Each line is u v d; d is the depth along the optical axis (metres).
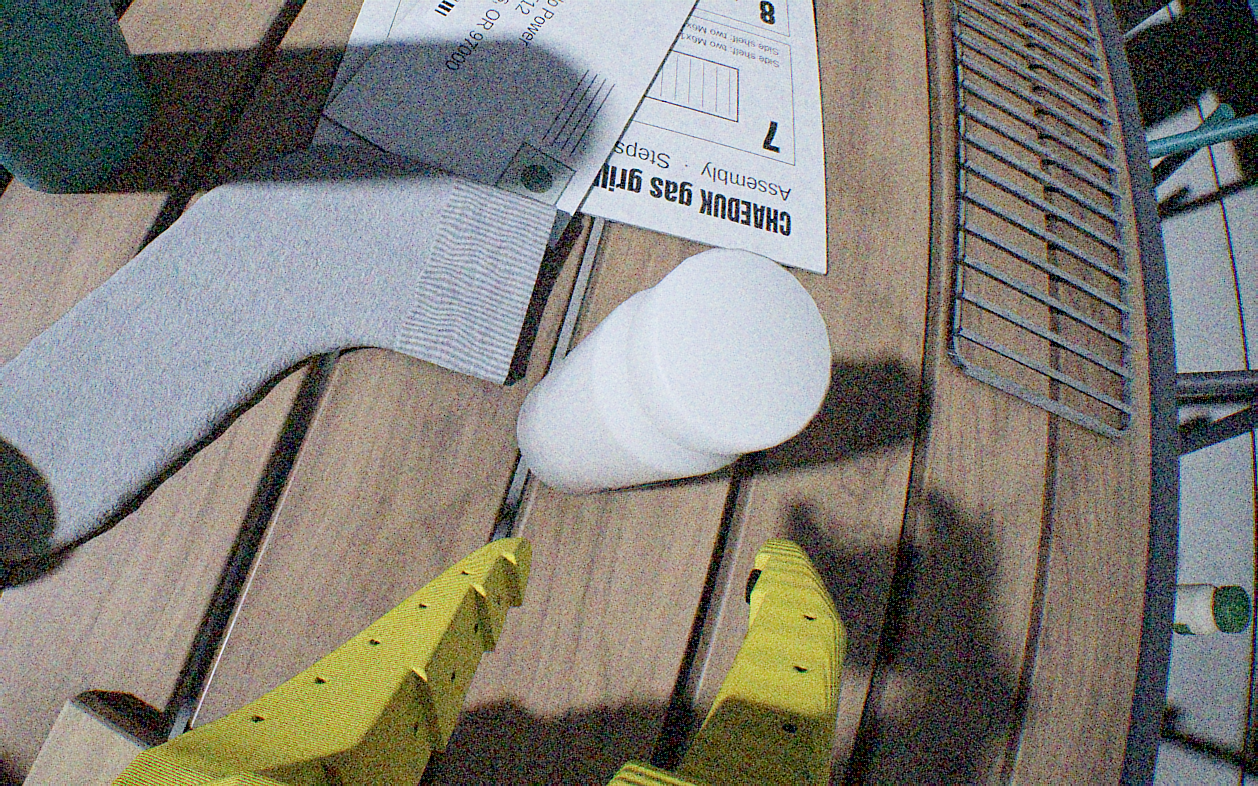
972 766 0.190
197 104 0.279
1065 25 0.348
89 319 0.234
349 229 0.254
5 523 0.204
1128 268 0.274
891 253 0.272
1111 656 0.204
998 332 0.261
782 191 0.277
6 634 0.195
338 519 0.221
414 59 0.288
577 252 0.263
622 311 0.150
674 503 0.228
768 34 0.312
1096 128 0.316
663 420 0.124
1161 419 0.247
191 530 0.215
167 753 0.063
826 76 0.308
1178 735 0.456
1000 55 0.317
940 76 0.318
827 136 0.294
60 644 0.196
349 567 0.215
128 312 0.237
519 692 0.202
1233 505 0.511
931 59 0.329
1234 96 0.640
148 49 0.288
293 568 0.213
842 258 0.270
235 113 0.293
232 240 0.250
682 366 0.119
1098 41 0.347
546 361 0.247
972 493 0.233
